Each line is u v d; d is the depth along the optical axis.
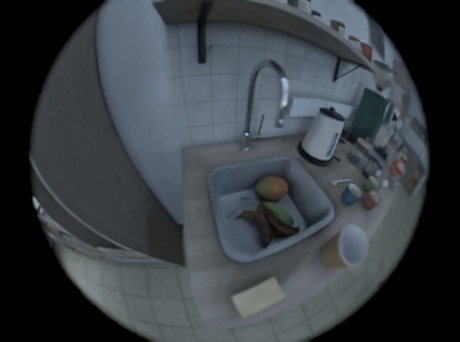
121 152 0.425
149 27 0.226
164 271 0.767
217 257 0.252
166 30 0.253
